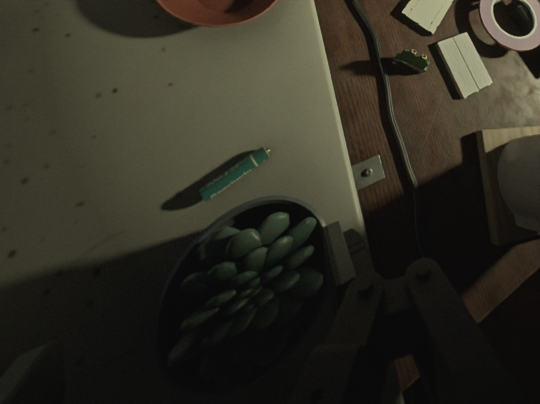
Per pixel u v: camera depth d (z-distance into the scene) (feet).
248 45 0.836
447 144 1.138
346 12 1.220
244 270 0.460
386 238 0.919
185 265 0.484
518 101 1.374
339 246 0.366
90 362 0.505
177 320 0.473
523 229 1.055
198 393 0.426
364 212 0.926
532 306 1.302
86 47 0.691
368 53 1.176
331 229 0.399
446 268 0.948
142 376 0.520
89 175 0.602
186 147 0.682
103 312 0.534
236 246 0.476
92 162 0.612
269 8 0.837
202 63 0.771
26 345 0.488
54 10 0.697
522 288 1.433
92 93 0.659
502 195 1.075
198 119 0.715
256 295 0.451
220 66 0.784
